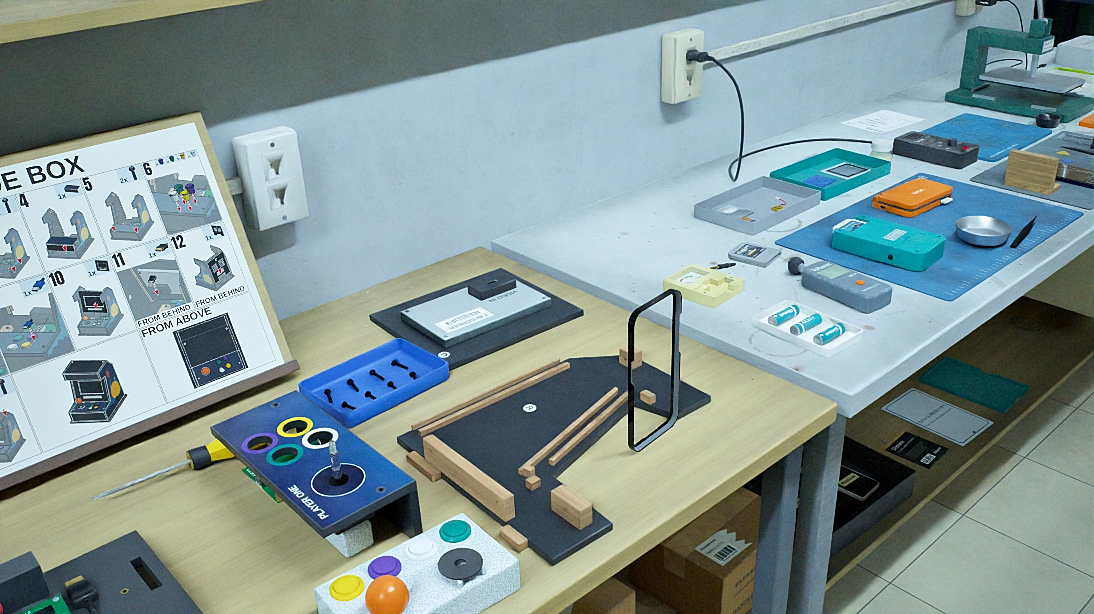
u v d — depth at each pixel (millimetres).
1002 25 2511
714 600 1598
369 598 760
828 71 2029
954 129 1954
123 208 1071
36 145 1044
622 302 1345
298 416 973
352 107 1294
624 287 1368
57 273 1024
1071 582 1921
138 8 951
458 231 1486
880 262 1407
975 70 2144
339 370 1159
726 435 1037
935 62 2328
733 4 1755
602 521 904
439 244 1468
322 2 1217
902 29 2178
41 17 897
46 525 939
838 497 1936
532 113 1512
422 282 1405
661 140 1738
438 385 1149
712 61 1746
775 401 1092
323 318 1314
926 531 2076
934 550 2022
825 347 1192
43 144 1048
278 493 870
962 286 1328
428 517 932
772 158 1845
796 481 1130
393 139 1354
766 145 1917
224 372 1117
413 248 1437
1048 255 1414
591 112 1598
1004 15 2501
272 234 1272
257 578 864
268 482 881
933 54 2310
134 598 817
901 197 1574
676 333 1014
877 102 2167
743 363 1169
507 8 1415
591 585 867
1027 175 1638
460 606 798
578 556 876
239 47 1163
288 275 1308
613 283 1381
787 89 1950
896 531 2080
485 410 1081
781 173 1731
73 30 917
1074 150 1824
